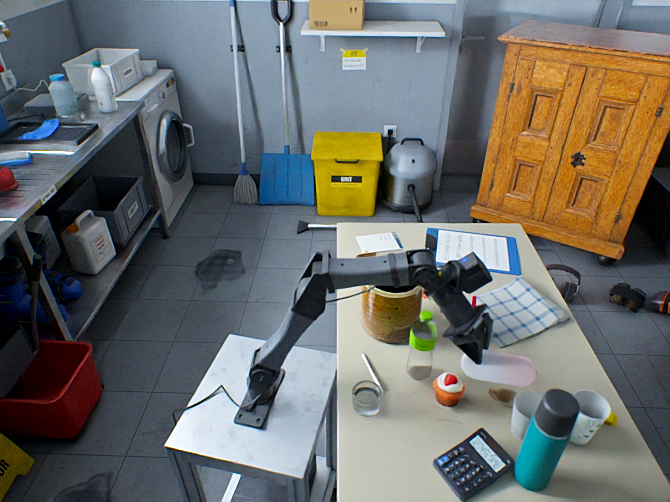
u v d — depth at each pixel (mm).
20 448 1795
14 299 2025
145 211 2875
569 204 2792
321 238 3091
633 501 995
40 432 1848
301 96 3256
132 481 1788
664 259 2928
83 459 1858
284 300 2607
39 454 1874
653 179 3055
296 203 3421
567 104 2537
